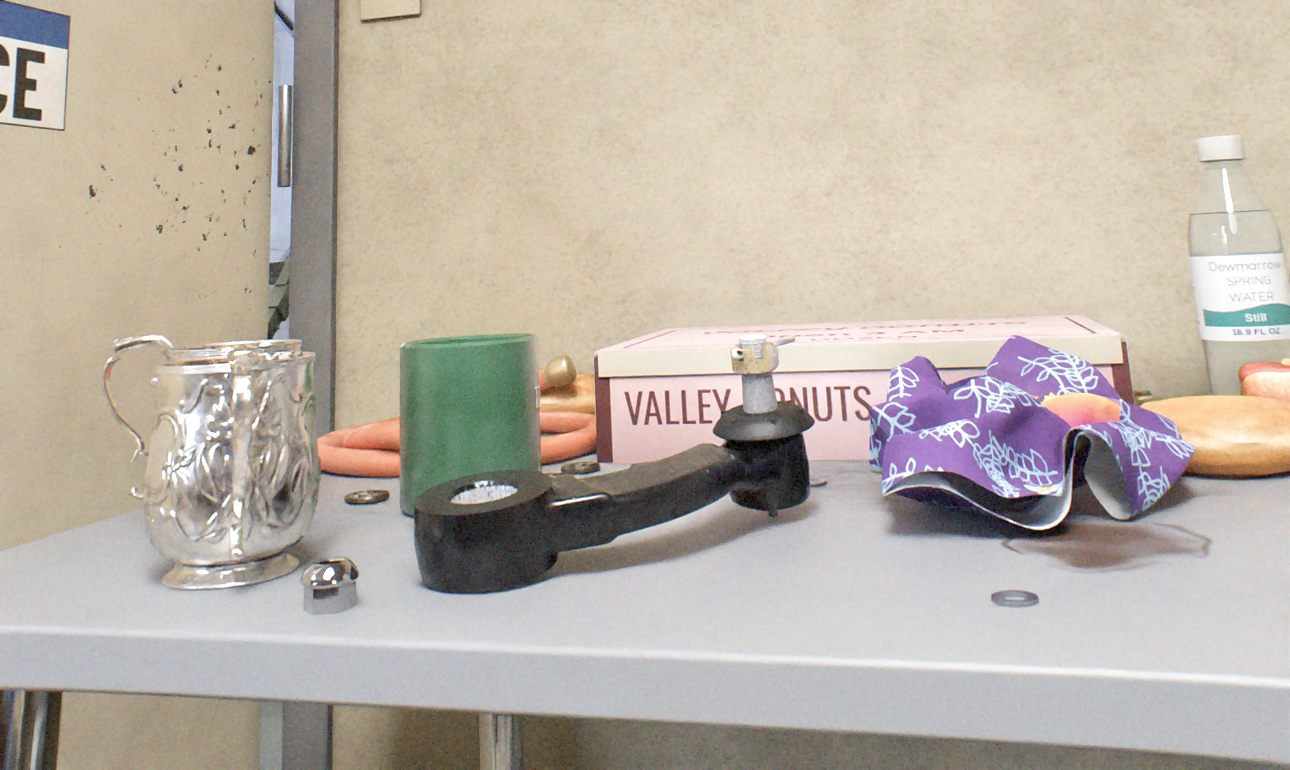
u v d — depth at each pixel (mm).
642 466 595
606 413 856
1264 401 735
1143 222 1072
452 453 692
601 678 442
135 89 1115
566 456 864
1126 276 1067
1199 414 703
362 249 1286
